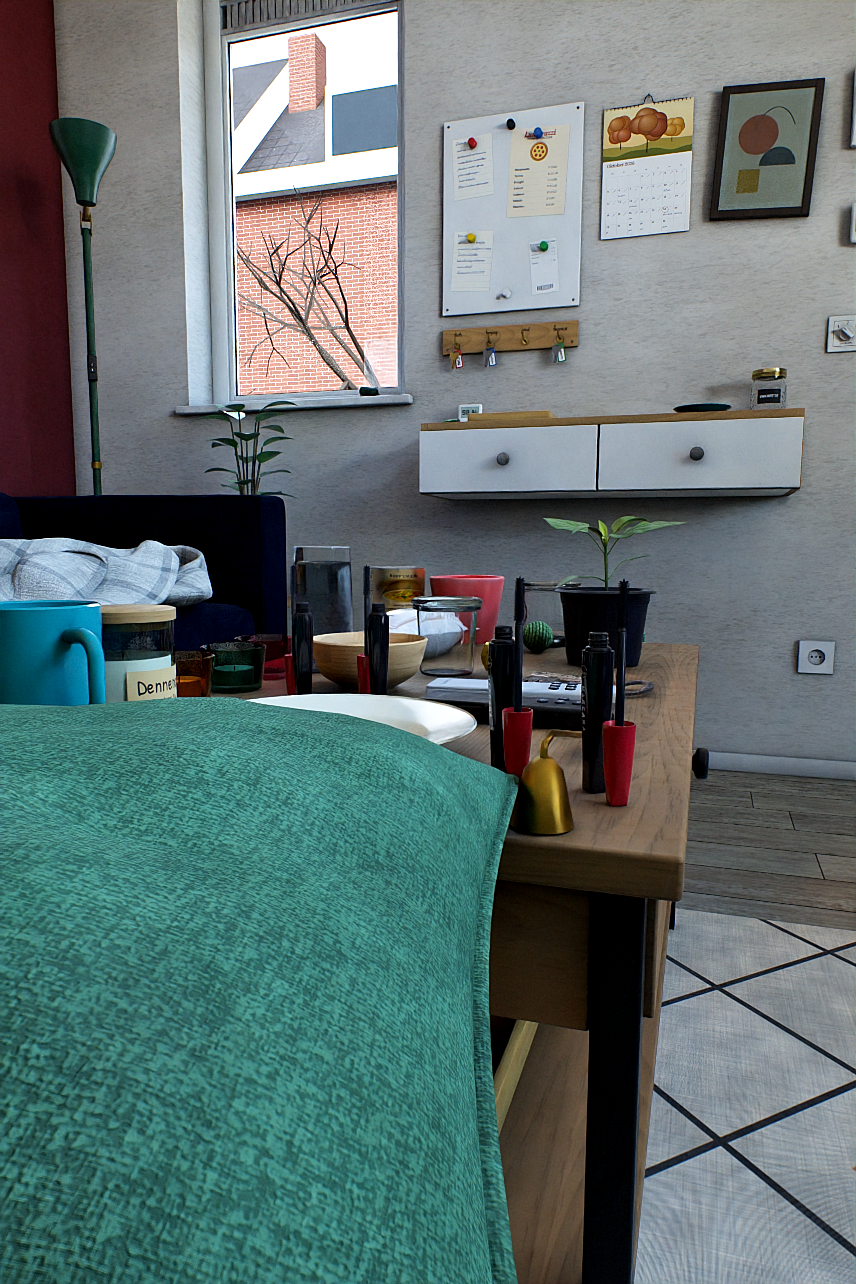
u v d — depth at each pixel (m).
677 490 1.903
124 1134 0.108
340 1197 0.116
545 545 2.257
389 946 0.181
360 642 0.876
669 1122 0.835
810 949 1.196
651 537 2.172
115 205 2.528
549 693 0.732
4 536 2.031
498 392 2.247
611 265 2.124
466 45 2.168
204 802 0.212
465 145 2.186
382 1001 0.159
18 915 0.138
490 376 2.249
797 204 1.969
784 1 1.944
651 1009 0.444
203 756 0.236
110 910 0.147
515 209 2.167
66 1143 0.105
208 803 0.212
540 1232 0.505
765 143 1.974
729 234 2.035
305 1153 0.119
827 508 2.040
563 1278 0.474
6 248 2.385
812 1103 0.865
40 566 1.477
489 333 2.224
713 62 2.002
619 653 0.455
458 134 2.189
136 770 0.219
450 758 0.366
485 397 2.259
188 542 1.990
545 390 2.210
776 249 2.008
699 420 1.874
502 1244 0.143
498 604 1.218
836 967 1.145
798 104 1.944
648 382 2.130
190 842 0.193
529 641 1.117
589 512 2.212
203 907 0.158
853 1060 0.938
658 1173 0.767
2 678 0.528
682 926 1.267
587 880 0.401
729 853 1.584
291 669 0.734
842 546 2.040
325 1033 0.140
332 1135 0.124
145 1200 0.102
